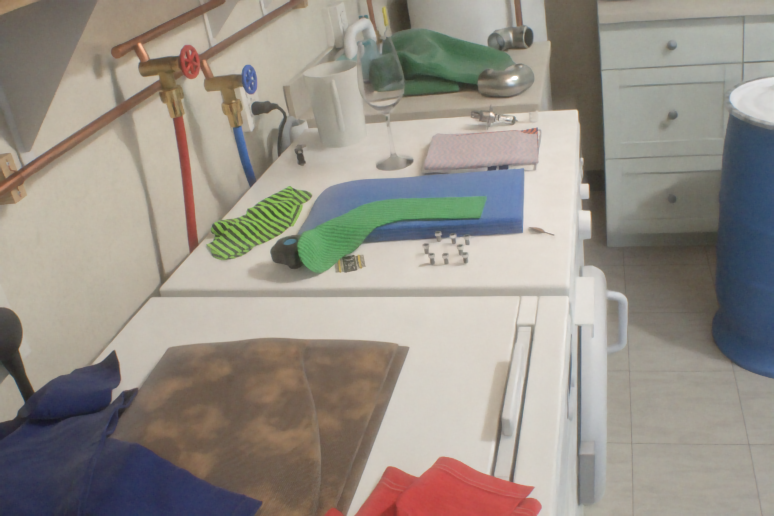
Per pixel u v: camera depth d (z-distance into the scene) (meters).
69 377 0.853
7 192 0.851
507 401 0.701
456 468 0.651
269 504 0.642
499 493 0.622
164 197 1.266
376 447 0.708
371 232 1.079
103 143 1.105
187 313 0.994
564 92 3.010
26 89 0.887
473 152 1.272
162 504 0.642
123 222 1.153
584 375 1.163
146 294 1.210
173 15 1.291
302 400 0.766
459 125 1.464
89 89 1.072
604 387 1.164
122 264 1.149
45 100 0.888
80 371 0.899
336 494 0.655
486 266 0.970
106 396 0.818
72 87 1.034
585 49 2.897
